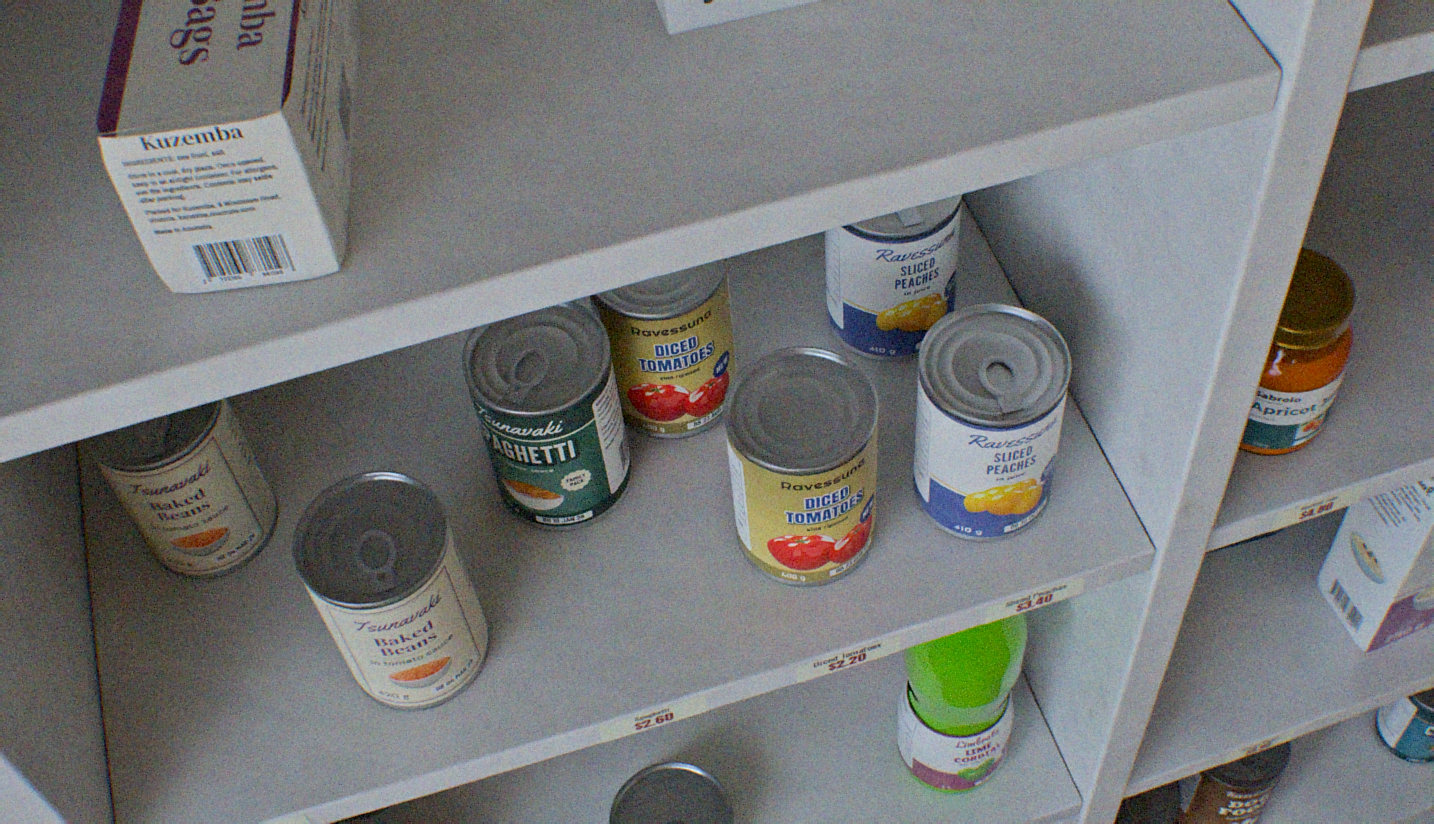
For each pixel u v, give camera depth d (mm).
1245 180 663
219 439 838
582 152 598
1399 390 931
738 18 635
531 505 890
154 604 892
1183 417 795
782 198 579
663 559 893
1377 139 1049
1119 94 601
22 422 544
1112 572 882
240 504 875
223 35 531
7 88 641
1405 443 909
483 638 854
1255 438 894
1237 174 668
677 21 628
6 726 703
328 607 770
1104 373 884
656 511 911
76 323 564
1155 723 1185
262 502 897
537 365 839
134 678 865
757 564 879
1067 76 608
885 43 623
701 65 622
